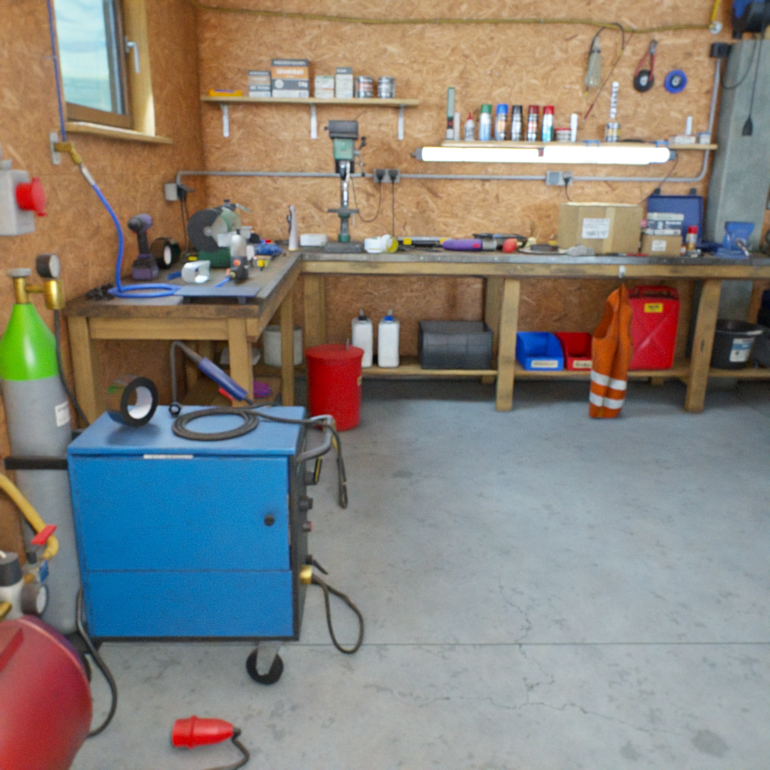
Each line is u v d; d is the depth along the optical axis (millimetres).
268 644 1791
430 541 2579
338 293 4410
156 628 1747
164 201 3355
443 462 3288
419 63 4044
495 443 3530
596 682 1872
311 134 4139
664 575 2380
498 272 3741
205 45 3989
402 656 1962
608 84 4100
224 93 3924
